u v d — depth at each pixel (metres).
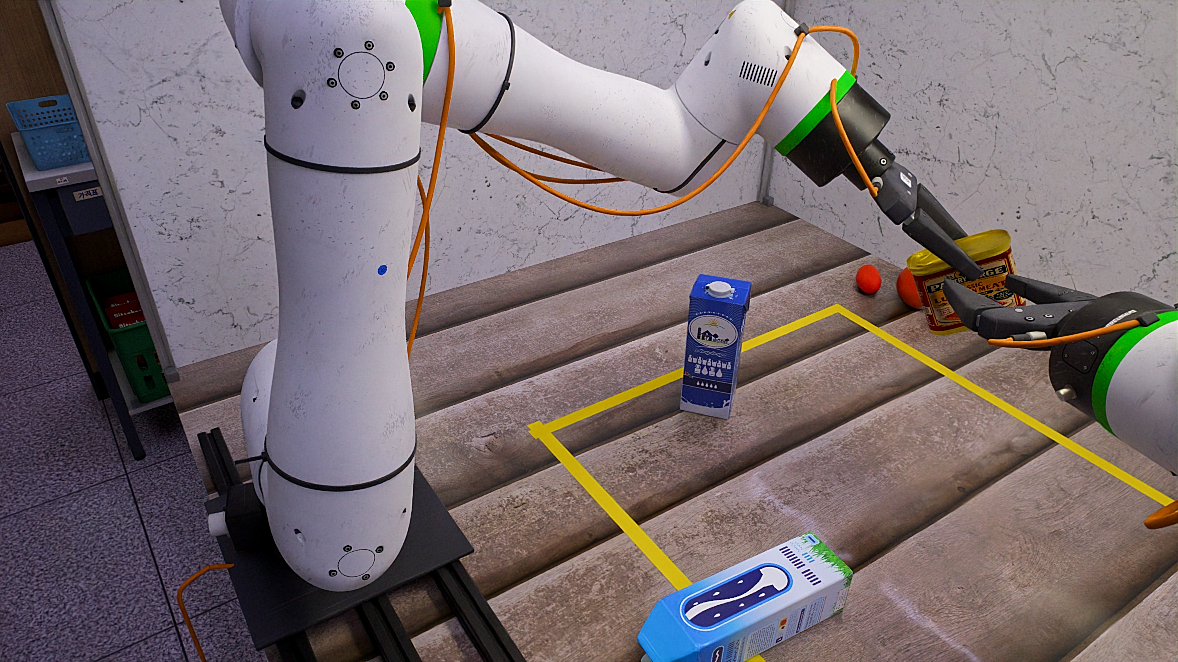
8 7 1.988
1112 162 1.233
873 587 0.959
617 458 1.143
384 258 0.585
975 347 1.389
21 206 2.194
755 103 0.821
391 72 0.519
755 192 1.881
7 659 1.787
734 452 1.157
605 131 0.822
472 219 1.491
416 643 0.889
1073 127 1.266
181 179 1.185
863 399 1.263
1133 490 1.101
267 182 1.255
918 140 1.505
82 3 1.024
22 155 1.971
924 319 1.463
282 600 0.890
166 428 2.449
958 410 1.243
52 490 2.225
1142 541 1.024
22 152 1.988
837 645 0.892
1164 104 1.152
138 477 2.271
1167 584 0.967
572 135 0.816
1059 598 0.948
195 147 1.175
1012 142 1.355
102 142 1.091
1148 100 1.168
